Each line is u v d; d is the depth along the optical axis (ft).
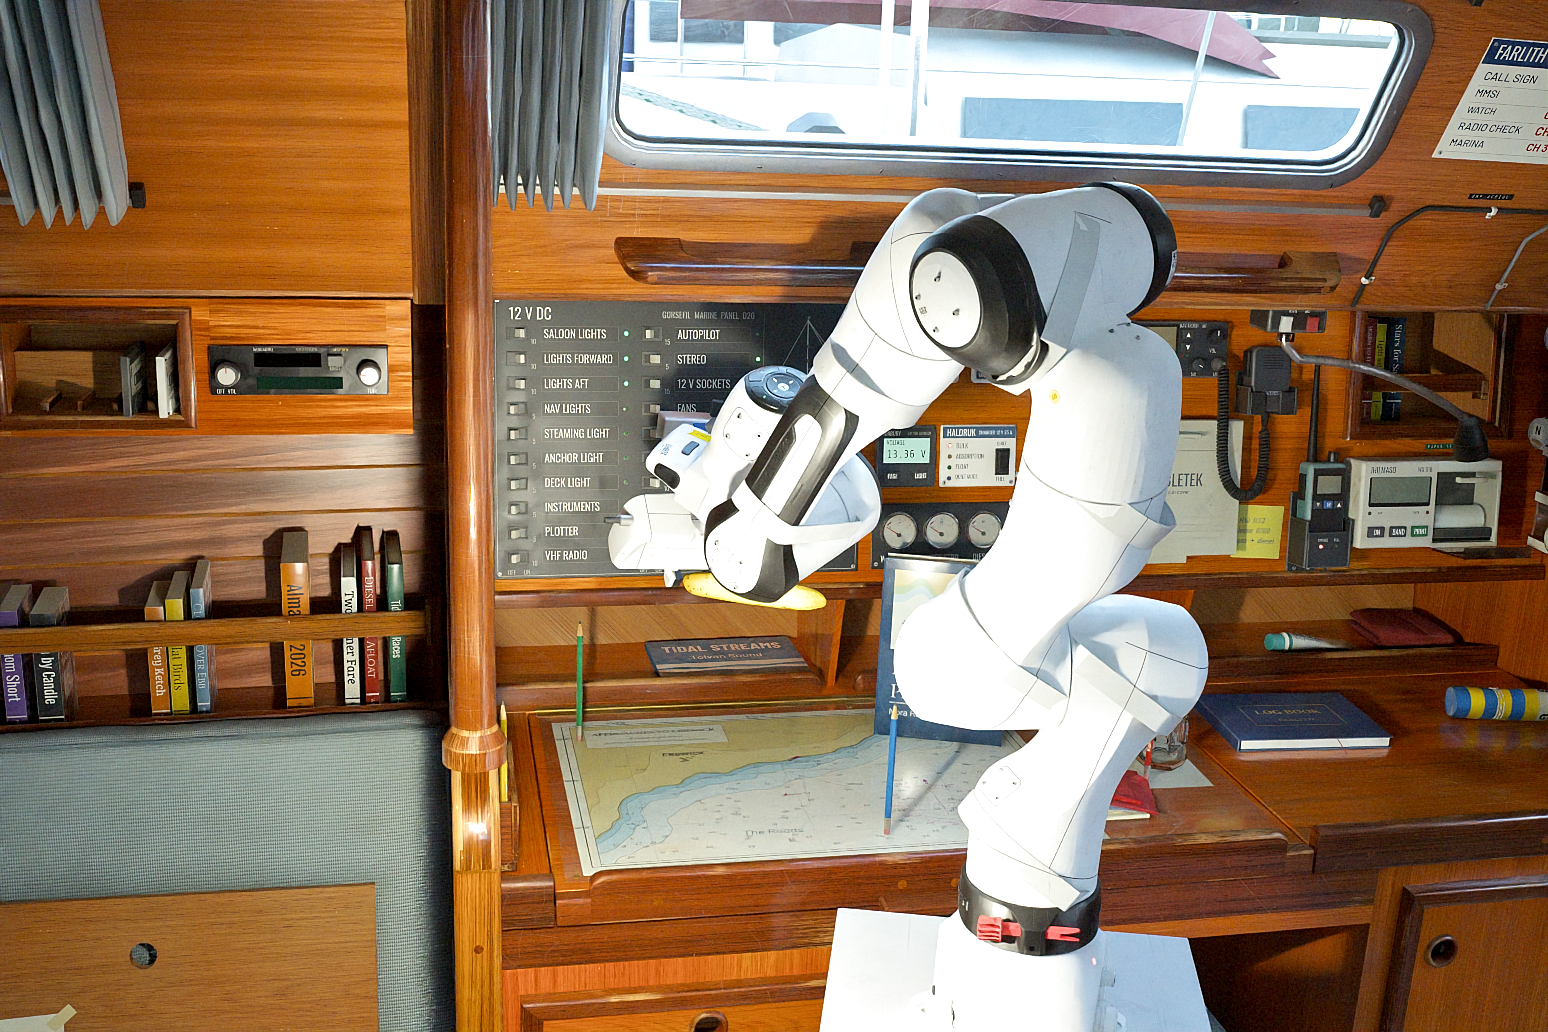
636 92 5.851
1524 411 7.542
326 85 4.954
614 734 6.778
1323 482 7.227
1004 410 7.005
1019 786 4.303
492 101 4.813
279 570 7.407
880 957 4.901
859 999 4.672
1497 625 8.036
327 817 6.503
